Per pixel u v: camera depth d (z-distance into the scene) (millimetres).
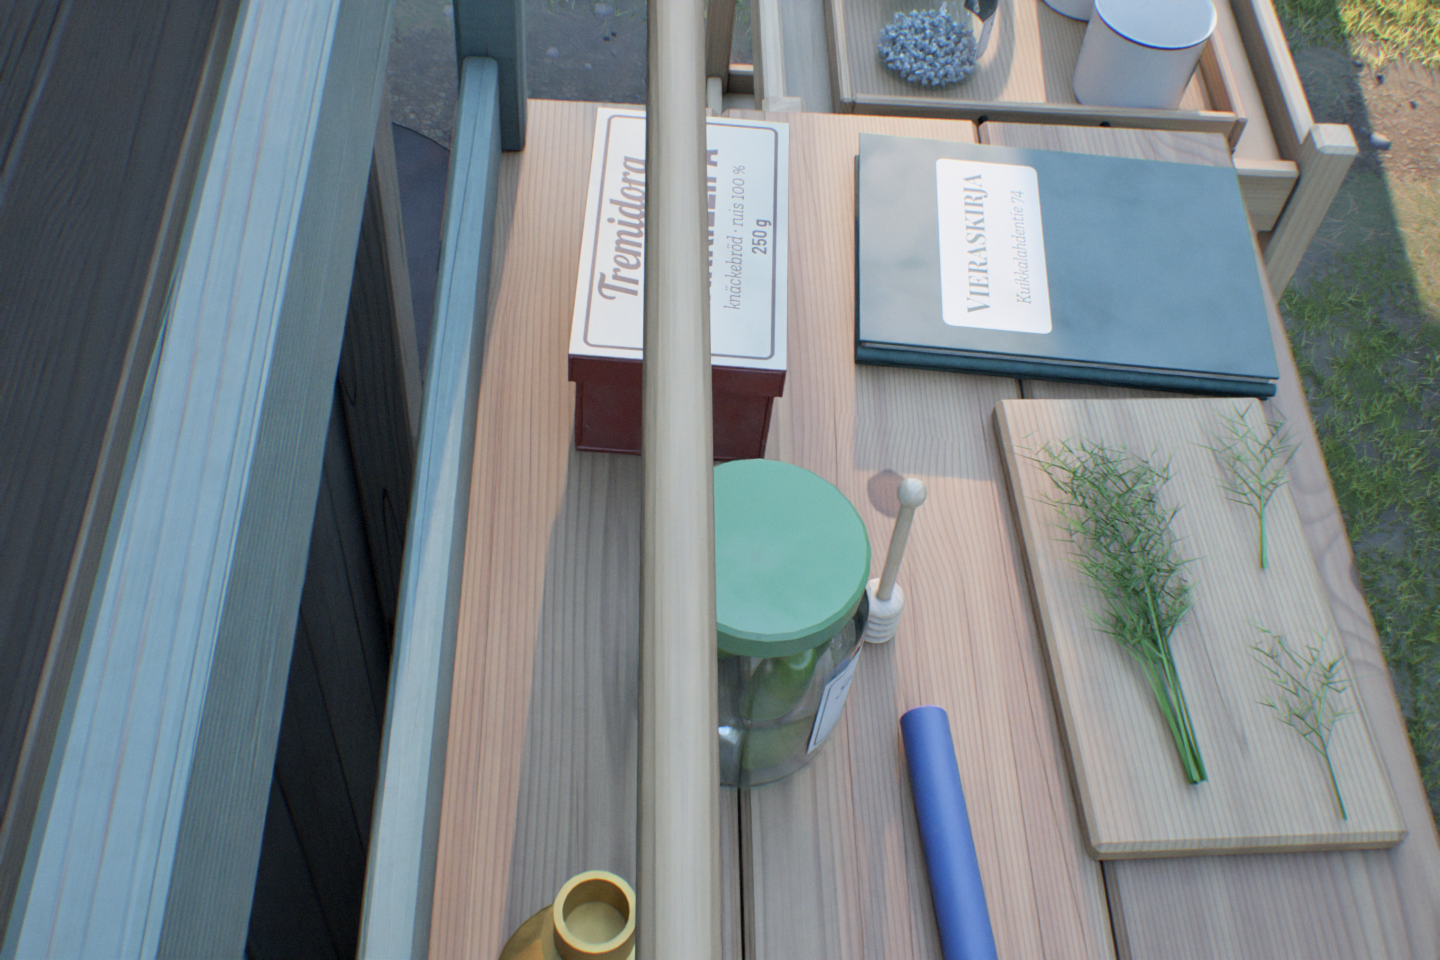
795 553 597
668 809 295
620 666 704
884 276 832
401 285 1068
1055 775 691
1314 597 741
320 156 314
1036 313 826
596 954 536
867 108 1138
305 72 313
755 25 1229
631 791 669
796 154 910
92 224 567
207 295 277
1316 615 735
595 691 696
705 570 329
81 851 217
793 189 893
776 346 721
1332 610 741
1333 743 696
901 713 702
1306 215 1158
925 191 873
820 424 795
